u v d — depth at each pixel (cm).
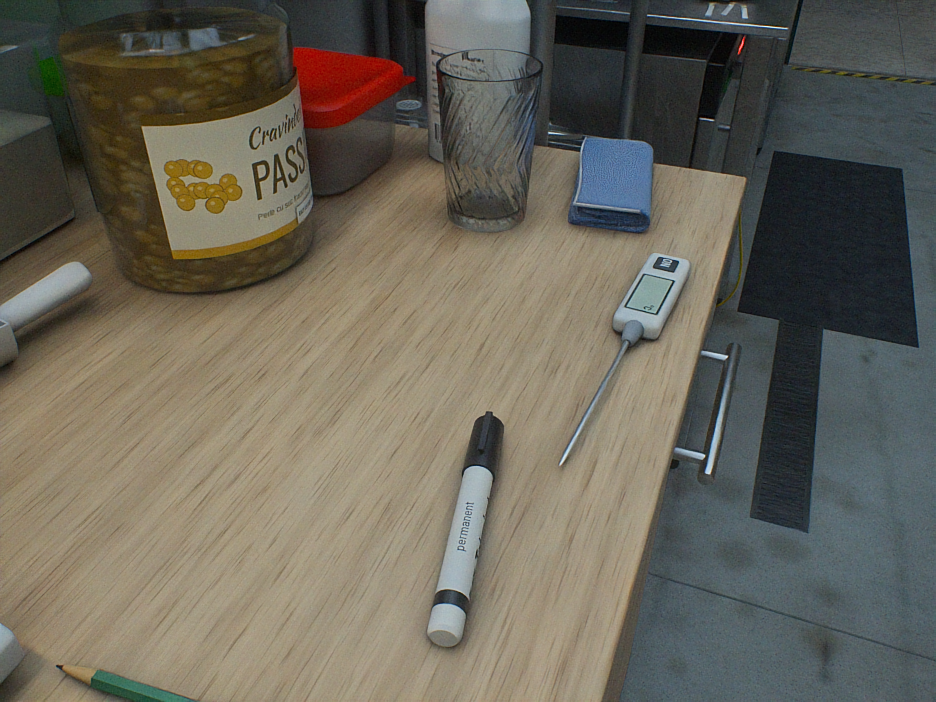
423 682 34.0
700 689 130.6
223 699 33.4
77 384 50.2
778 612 142.3
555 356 52.6
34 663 34.7
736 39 138.5
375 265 62.0
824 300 223.4
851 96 359.9
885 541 155.3
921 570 149.8
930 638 138.2
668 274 58.0
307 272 61.1
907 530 157.6
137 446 45.7
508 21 67.5
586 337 54.3
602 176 70.2
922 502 163.5
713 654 135.7
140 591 37.7
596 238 65.5
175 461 44.7
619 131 130.9
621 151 74.7
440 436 46.4
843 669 133.5
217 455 45.1
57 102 82.3
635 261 62.5
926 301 224.0
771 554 152.8
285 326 55.3
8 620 36.4
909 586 146.9
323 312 56.7
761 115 189.5
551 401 48.9
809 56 408.1
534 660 34.9
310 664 34.7
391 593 37.7
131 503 42.2
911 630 139.5
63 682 34.0
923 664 134.3
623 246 64.4
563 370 51.4
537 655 35.1
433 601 36.1
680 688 130.7
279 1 113.3
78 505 42.1
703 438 178.8
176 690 33.7
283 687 33.8
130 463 44.6
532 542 40.1
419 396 49.3
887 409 186.9
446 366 51.7
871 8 486.7
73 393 49.5
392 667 34.6
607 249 64.0
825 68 391.4
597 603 37.2
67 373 51.1
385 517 41.4
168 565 38.9
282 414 47.9
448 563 37.2
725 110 149.9
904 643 137.4
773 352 204.7
